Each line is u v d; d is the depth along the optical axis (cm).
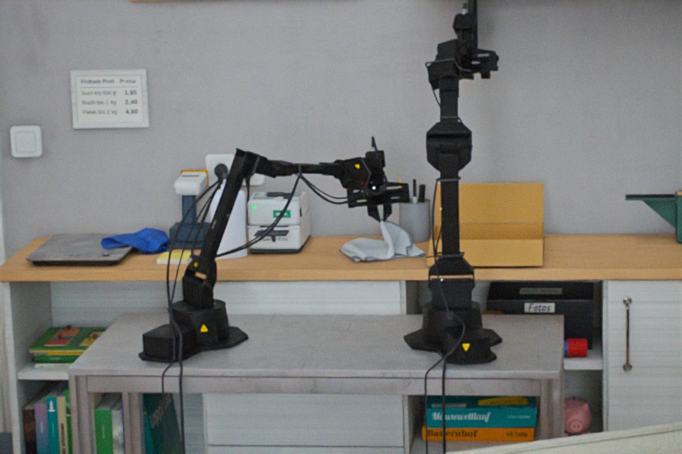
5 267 462.9
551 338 419.7
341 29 480.4
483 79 478.7
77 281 499.1
